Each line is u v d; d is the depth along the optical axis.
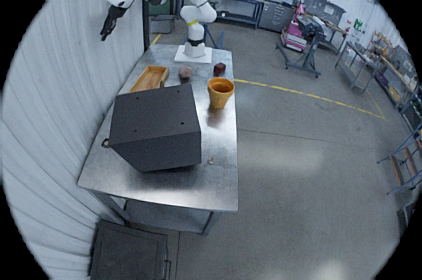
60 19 0.403
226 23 4.522
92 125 0.833
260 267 1.292
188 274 1.209
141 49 1.349
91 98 0.775
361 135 2.494
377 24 3.828
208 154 0.860
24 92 0.340
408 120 3.311
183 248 1.344
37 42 0.324
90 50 0.649
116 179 0.721
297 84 3.018
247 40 3.894
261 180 1.819
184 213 1.363
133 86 1.010
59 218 0.539
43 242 0.402
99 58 0.766
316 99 2.842
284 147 2.112
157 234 0.852
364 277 1.122
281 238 1.466
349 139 2.378
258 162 1.945
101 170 0.732
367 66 5.176
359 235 1.465
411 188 1.836
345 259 1.302
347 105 2.953
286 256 1.358
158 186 0.735
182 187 0.747
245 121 2.281
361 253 1.322
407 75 3.168
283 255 1.365
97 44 0.709
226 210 0.711
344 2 3.705
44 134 0.472
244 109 2.410
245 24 4.707
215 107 1.047
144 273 0.704
